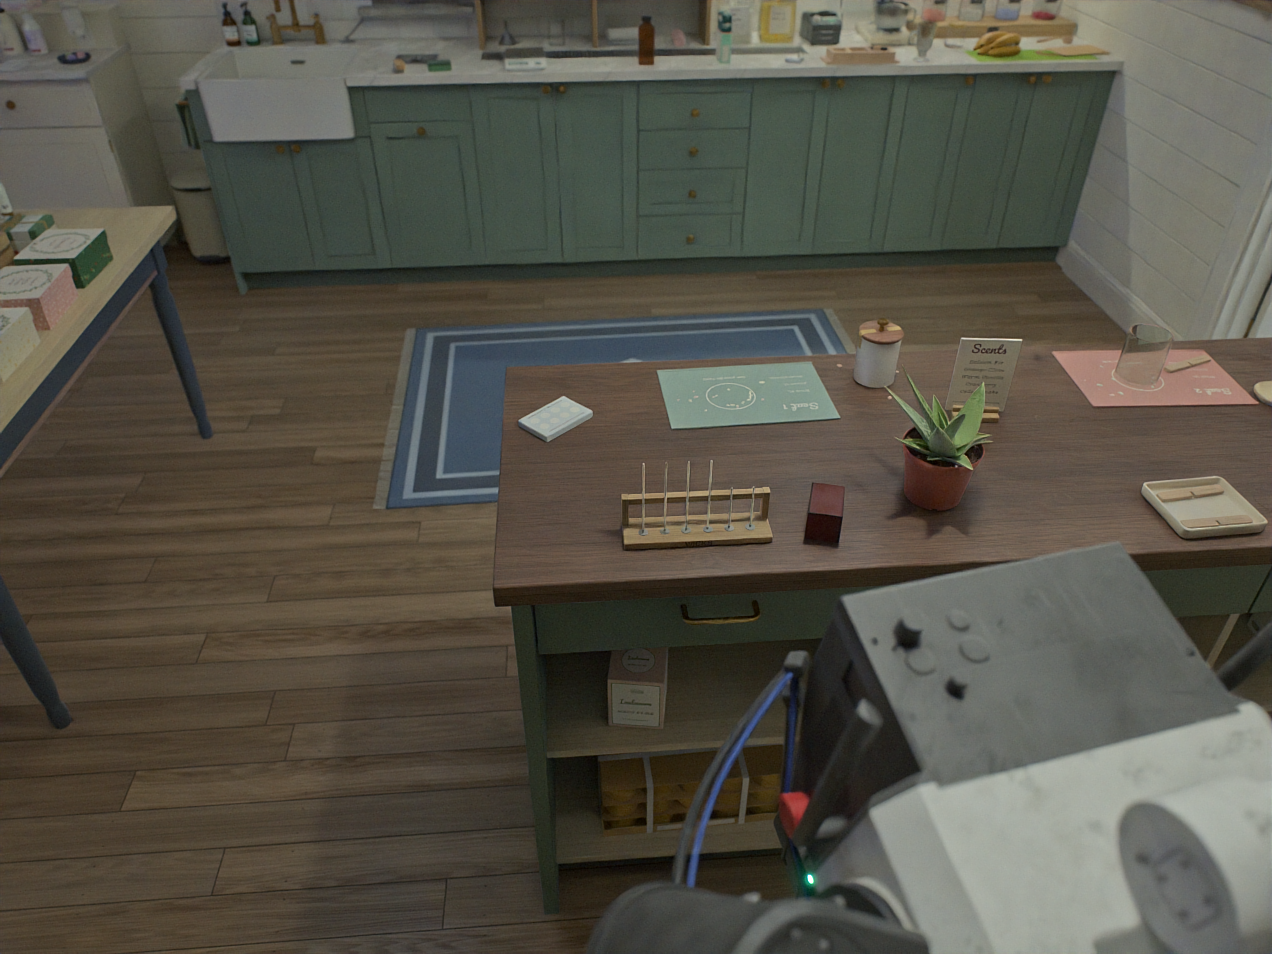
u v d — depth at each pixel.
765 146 3.967
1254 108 3.127
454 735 2.265
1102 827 0.492
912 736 0.519
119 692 2.370
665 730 1.734
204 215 4.296
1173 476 1.545
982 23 4.138
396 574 2.718
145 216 2.818
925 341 3.825
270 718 2.305
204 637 2.521
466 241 4.110
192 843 2.037
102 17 3.934
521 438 1.633
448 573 2.721
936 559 1.382
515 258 4.165
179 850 2.024
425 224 4.051
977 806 0.495
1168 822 0.393
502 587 1.337
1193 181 3.447
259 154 3.819
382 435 3.285
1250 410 1.704
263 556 2.780
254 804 2.114
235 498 3.002
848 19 4.246
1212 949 0.380
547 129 3.849
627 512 1.410
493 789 2.145
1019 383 1.779
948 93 3.896
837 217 4.177
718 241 4.200
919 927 0.474
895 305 4.082
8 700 2.350
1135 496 1.502
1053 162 4.105
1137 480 1.536
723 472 1.554
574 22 4.167
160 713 2.318
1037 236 4.297
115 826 2.070
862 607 0.573
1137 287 3.816
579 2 4.121
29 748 2.235
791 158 4.006
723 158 3.975
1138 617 0.581
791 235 4.210
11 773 2.179
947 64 3.786
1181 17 3.470
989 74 3.856
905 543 1.411
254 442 3.251
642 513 1.390
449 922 1.897
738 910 0.453
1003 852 0.481
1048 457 1.587
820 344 3.799
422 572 2.725
